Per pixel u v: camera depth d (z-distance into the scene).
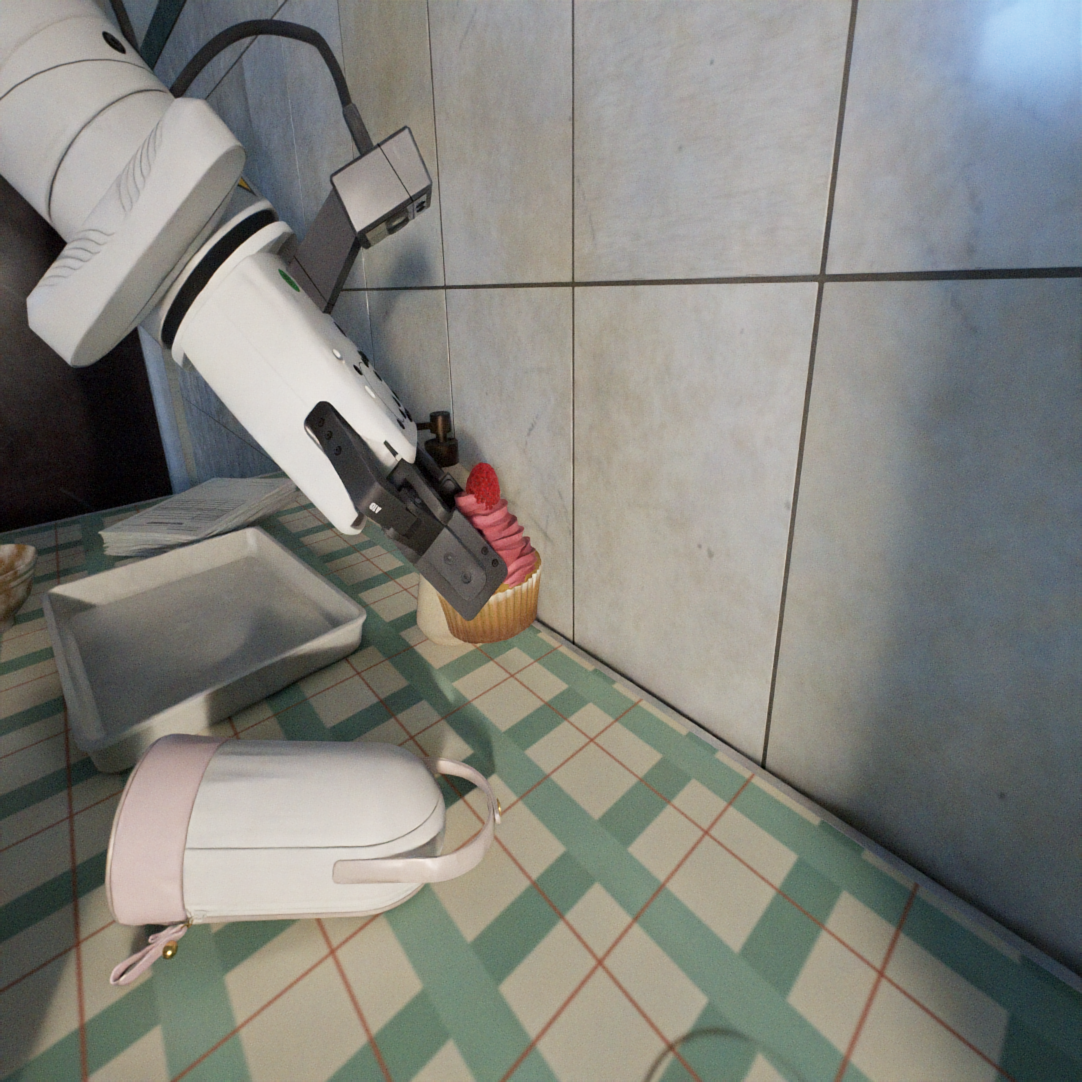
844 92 0.273
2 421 1.763
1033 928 0.282
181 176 0.183
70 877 0.315
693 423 0.376
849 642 0.325
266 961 0.273
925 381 0.270
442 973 0.267
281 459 0.233
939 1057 0.235
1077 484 0.236
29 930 0.289
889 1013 0.249
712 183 0.332
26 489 1.834
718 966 0.267
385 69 0.579
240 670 0.476
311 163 0.767
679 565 0.410
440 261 0.571
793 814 0.343
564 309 0.448
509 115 0.453
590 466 0.462
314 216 0.795
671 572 0.417
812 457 0.320
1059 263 0.227
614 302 0.408
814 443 0.317
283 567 0.632
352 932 0.285
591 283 0.422
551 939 0.280
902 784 0.318
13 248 1.705
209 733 0.416
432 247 0.578
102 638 0.525
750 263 0.324
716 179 0.330
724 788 0.361
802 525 0.332
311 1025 0.249
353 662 0.492
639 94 0.358
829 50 0.273
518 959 0.272
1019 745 0.271
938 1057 0.235
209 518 0.722
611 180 0.388
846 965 0.267
